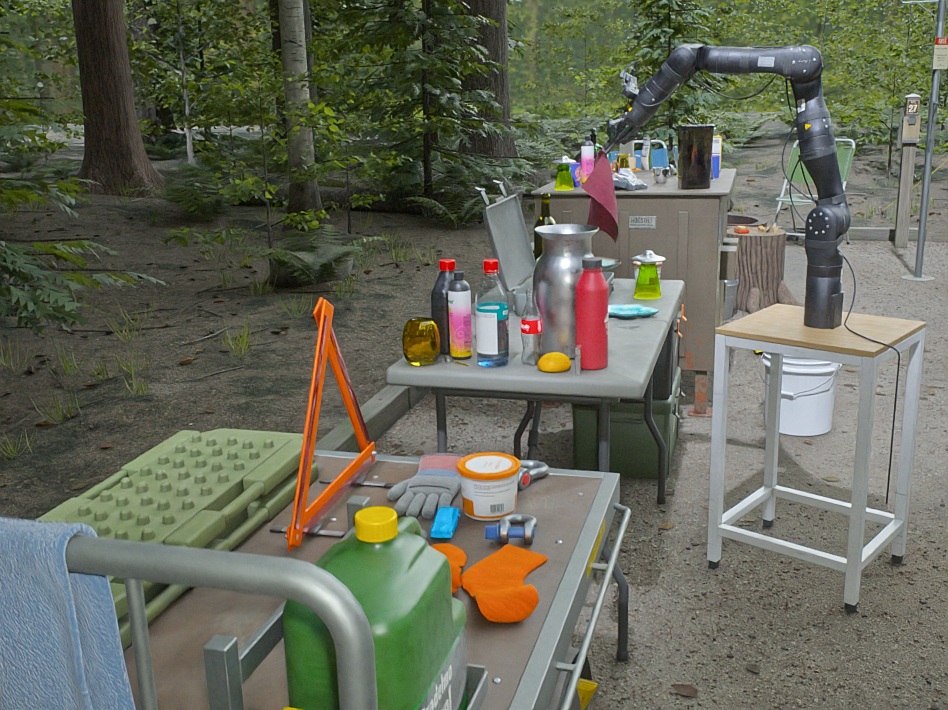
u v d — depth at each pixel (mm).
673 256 4091
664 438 3516
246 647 1008
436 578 1094
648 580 2845
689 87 11329
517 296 2784
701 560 2955
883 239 8624
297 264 6656
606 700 2296
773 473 3108
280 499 1853
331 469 2061
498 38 11440
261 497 1842
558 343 2337
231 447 1961
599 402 2295
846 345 2515
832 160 2616
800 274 7244
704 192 3982
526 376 2230
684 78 2698
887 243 8487
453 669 1164
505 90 11653
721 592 2767
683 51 2661
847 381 4659
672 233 4068
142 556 735
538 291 2342
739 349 5266
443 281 2396
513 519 1775
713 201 3991
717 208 3994
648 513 3288
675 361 3727
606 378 2193
